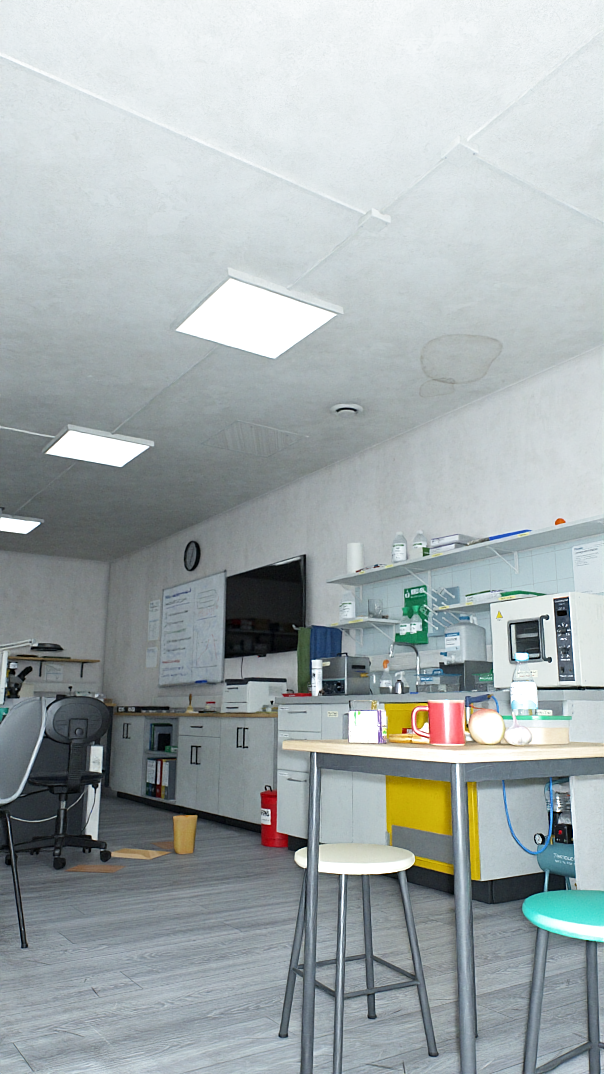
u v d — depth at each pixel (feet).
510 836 11.563
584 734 10.267
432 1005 7.274
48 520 25.015
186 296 11.503
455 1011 7.130
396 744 5.542
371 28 6.986
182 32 7.037
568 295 11.426
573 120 8.058
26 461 19.126
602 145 8.410
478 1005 7.279
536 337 12.705
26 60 7.347
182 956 8.698
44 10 6.823
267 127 8.174
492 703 11.352
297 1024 6.815
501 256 10.459
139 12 6.838
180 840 15.021
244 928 9.839
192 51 7.239
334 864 6.260
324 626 17.449
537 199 9.297
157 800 21.915
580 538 12.806
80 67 7.424
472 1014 4.531
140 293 11.427
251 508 22.393
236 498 22.341
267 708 17.728
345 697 14.081
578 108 7.898
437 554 14.370
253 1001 7.353
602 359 12.895
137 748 23.586
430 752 4.849
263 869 13.548
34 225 9.840
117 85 7.636
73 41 7.137
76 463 19.123
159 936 9.470
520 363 13.650
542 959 4.786
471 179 8.955
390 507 17.073
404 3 6.739
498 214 9.580
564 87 7.634
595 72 7.454
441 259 10.535
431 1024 6.251
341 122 8.100
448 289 11.279
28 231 9.964
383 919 10.300
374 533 17.432
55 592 30.516
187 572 25.495
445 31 7.014
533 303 11.653
